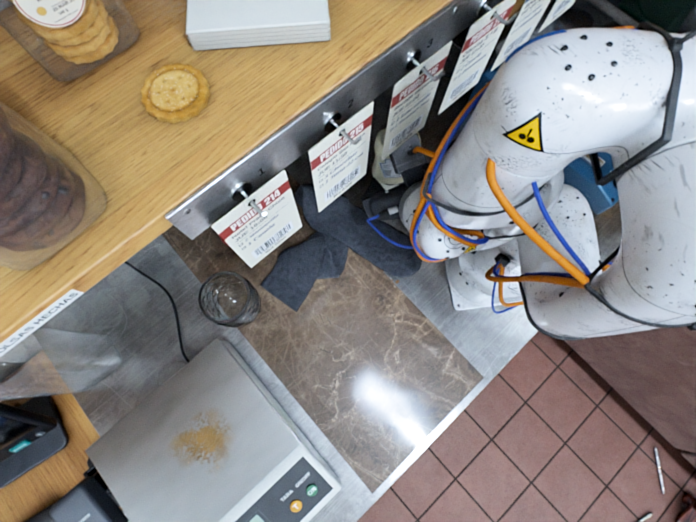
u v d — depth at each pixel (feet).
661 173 0.695
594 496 4.460
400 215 1.654
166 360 2.049
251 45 1.047
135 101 1.006
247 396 1.765
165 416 1.739
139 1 1.105
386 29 1.076
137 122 0.987
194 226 1.030
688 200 0.653
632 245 0.750
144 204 0.921
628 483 4.499
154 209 0.918
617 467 4.547
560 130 0.714
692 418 3.563
